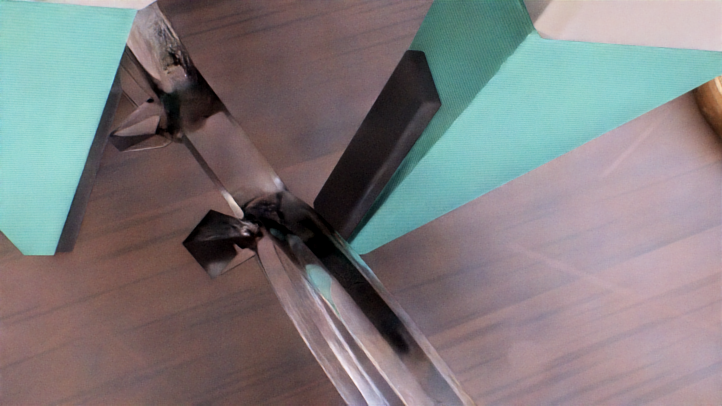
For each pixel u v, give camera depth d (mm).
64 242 125
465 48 110
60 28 88
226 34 160
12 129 101
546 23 96
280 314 145
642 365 151
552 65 104
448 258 153
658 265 158
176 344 142
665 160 165
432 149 116
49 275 142
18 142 103
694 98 170
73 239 125
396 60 163
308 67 160
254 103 157
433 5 116
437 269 152
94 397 137
